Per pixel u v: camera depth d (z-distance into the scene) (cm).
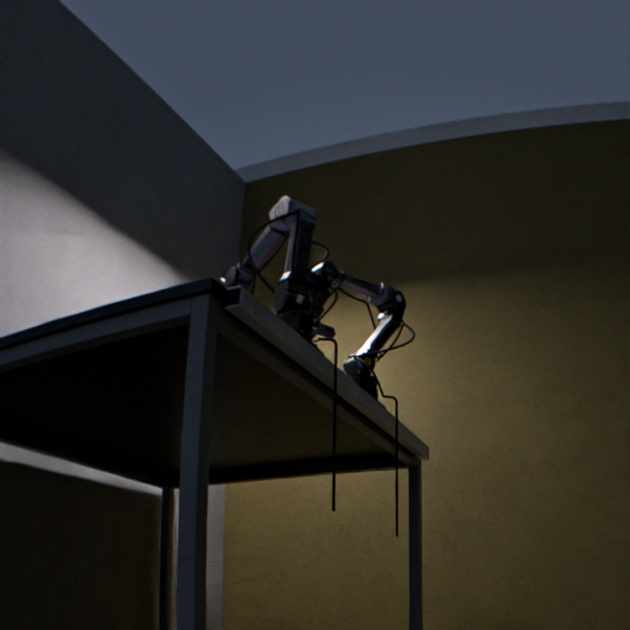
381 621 317.0
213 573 333.5
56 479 233.2
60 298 228.6
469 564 306.4
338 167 334.9
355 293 328.0
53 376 159.3
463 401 310.0
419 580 253.6
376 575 318.6
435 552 311.0
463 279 312.2
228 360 158.4
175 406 190.8
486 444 306.2
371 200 328.2
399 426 220.6
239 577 339.1
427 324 316.5
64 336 133.0
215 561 335.3
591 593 290.6
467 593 306.1
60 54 206.5
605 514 290.1
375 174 328.3
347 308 328.8
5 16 176.3
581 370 295.0
